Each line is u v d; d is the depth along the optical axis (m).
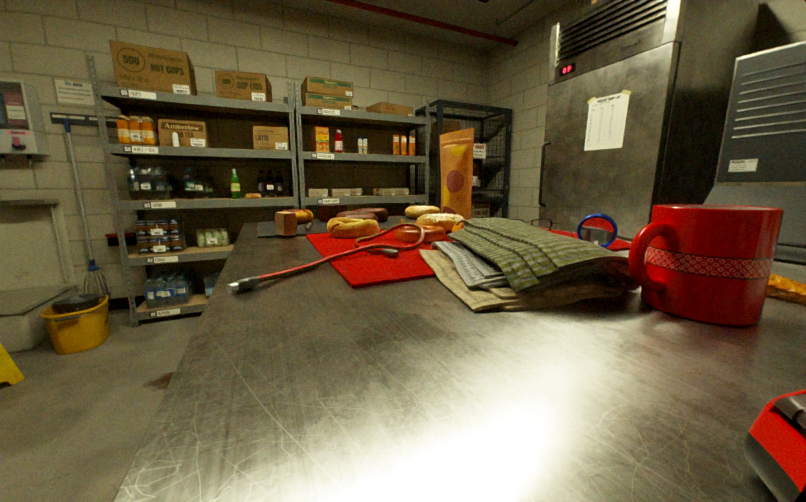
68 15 2.228
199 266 2.804
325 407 0.159
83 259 2.472
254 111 2.641
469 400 0.164
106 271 2.542
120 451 1.213
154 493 0.115
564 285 0.309
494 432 0.142
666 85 1.445
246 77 2.376
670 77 1.440
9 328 1.914
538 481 0.119
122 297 2.612
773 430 0.112
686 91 1.504
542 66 2.996
